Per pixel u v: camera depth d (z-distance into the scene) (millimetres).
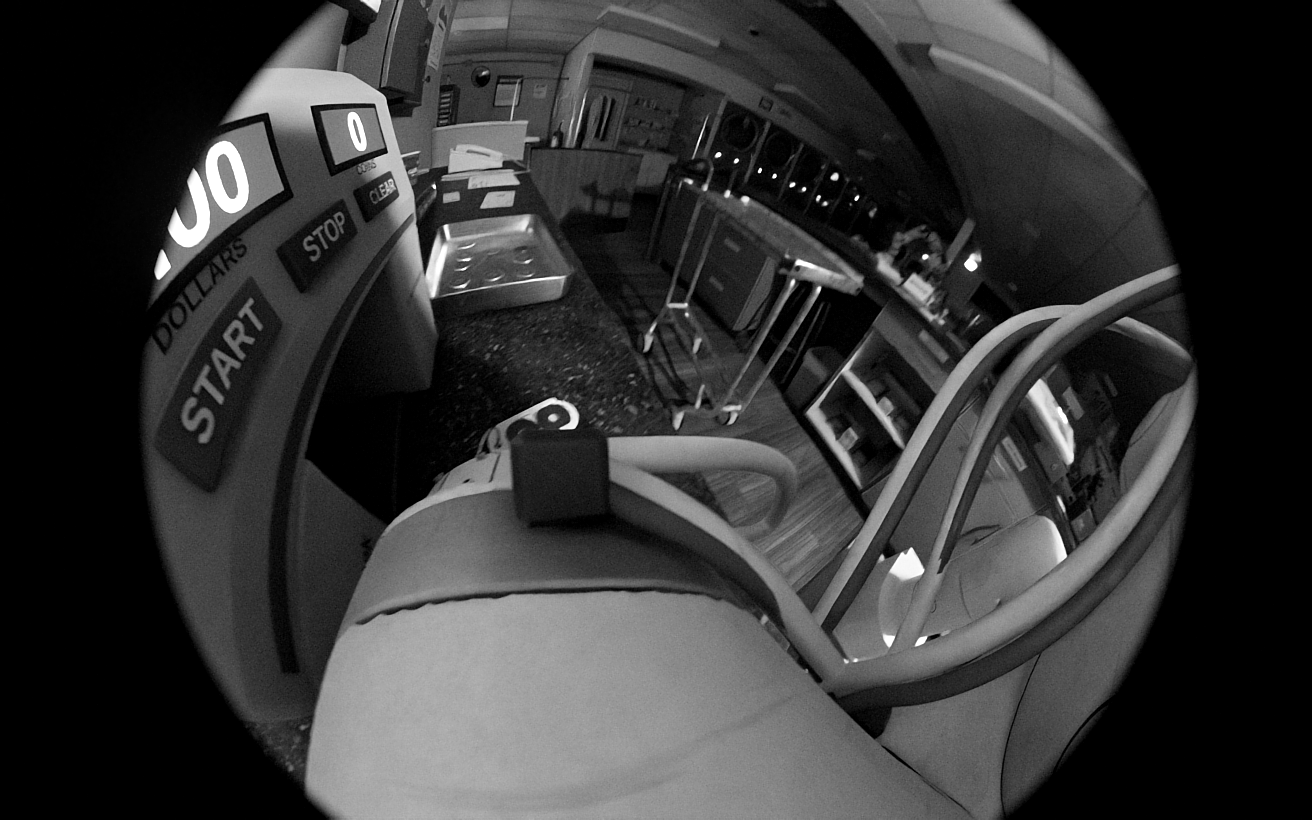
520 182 602
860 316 1689
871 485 1246
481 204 438
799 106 2833
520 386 198
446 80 1648
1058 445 433
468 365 196
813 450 1538
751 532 95
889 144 2223
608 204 2154
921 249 6357
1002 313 4370
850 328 1778
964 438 801
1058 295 1375
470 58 1699
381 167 68
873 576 292
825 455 1521
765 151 3740
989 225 1941
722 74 2368
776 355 974
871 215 5998
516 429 173
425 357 159
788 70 1715
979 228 2364
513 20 991
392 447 128
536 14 964
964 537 792
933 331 835
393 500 112
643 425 206
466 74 1916
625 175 2030
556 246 292
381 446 125
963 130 778
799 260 606
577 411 199
